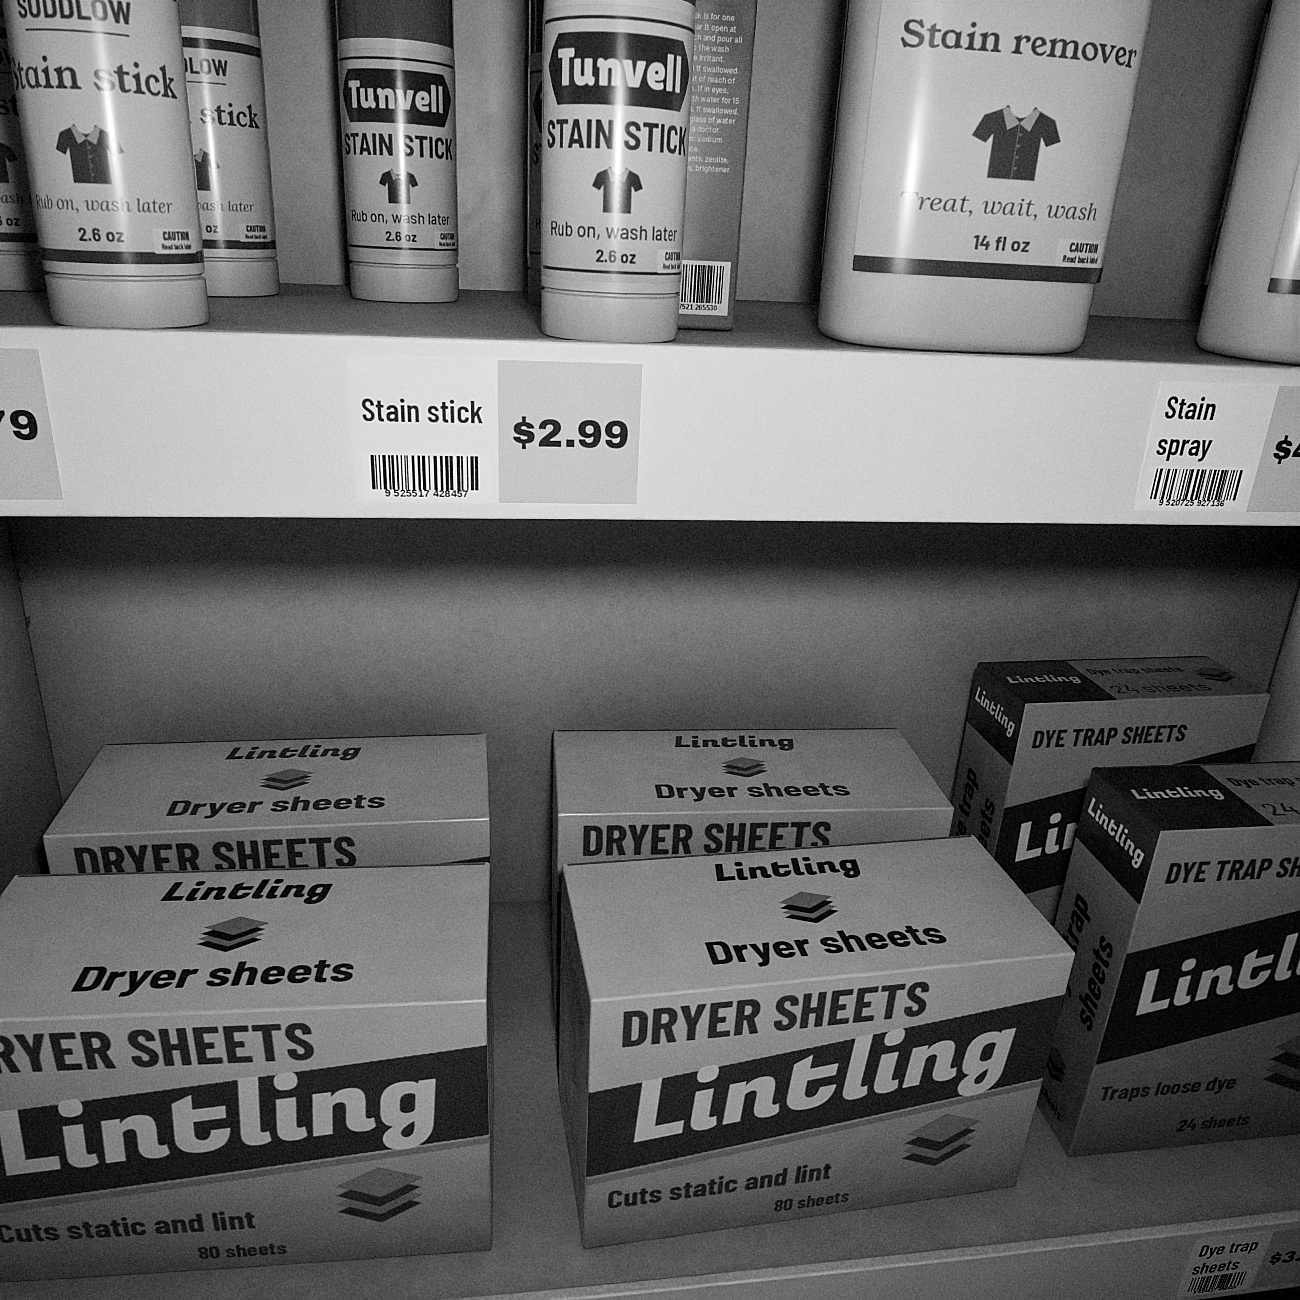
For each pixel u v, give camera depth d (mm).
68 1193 329
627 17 240
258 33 330
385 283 349
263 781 432
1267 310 302
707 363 229
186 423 219
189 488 224
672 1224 367
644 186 255
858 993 341
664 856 432
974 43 256
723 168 293
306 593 468
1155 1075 398
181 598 461
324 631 476
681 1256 363
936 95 261
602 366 226
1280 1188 400
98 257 244
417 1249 357
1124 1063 393
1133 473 254
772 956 344
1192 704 457
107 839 392
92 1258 341
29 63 229
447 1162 343
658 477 238
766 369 232
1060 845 476
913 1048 355
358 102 330
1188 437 252
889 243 276
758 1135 358
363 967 329
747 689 518
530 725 509
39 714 468
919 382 238
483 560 474
